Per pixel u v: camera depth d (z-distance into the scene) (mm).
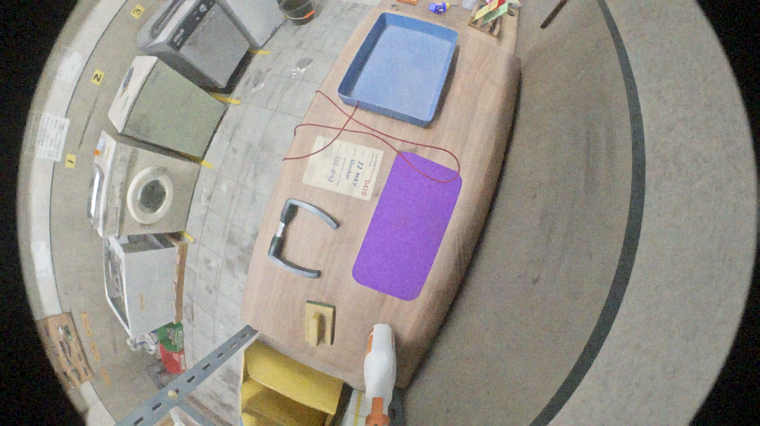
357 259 408
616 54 122
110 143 500
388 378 261
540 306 193
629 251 103
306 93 1365
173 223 1161
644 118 96
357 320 406
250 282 409
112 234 576
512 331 218
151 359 1149
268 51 1384
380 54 423
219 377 1276
